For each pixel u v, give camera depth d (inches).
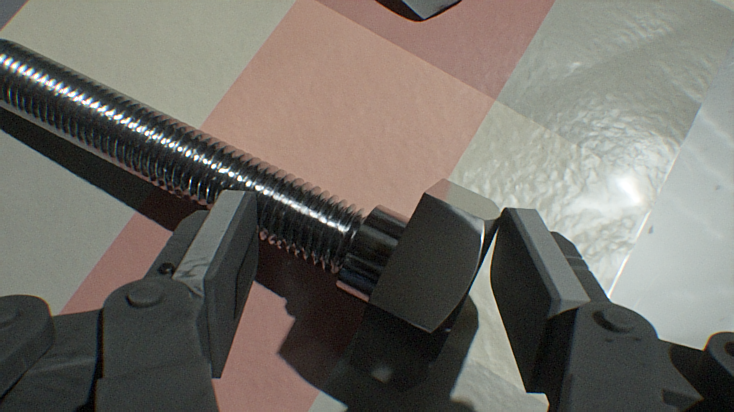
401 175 6.13
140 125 5.24
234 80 6.36
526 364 3.98
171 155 5.09
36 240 5.80
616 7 6.80
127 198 5.95
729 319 5.89
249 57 6.45
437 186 4.73
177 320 3.03
